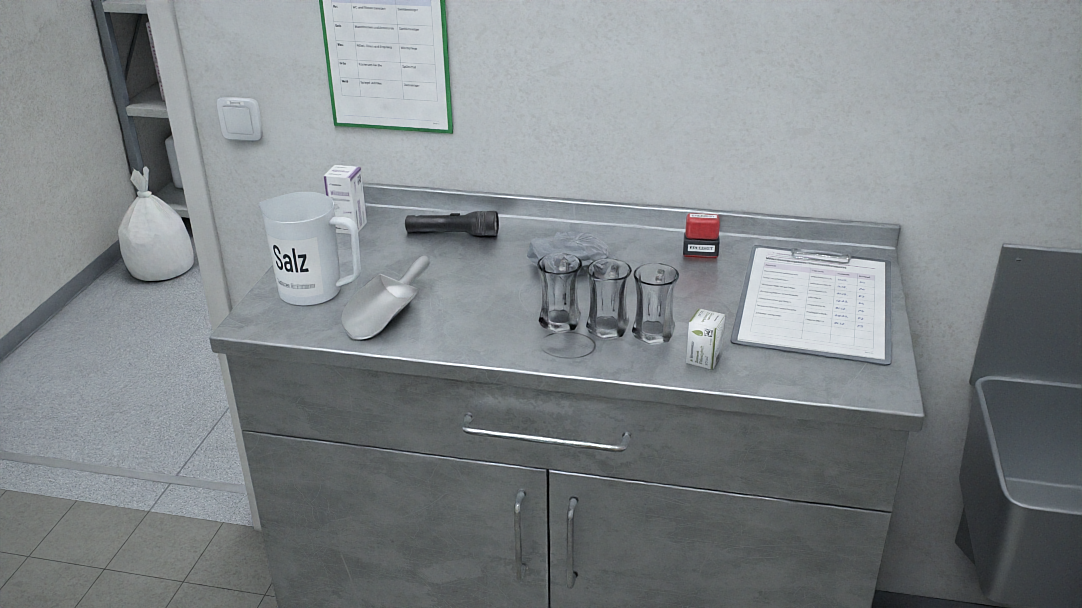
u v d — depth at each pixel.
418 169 1.924
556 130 1.828
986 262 1.786
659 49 1.716
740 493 1.548
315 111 1.907
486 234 1.834
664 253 1.784
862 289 1.663
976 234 1.765
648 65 1.734
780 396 1.428
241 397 1.653
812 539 1.559
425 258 1.704
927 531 2.105
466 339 1.561
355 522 1.744
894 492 1.484
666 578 1.662
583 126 1.813
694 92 1.741
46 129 3.259
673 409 1.490
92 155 3.502
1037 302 1.791
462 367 1.505
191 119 1.955
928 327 1.872
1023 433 1.909
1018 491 1.927
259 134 1.943
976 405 1.835
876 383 1.451
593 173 1.855
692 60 1.714
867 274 1.704
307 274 1.619
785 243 1.810
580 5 1.706
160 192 3.888
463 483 1.648
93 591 2.342
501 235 1.850
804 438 1.469
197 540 2.479
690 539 1.609
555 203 1.881
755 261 1.747
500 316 1.616
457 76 1.814
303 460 1.696
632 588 1.689
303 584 1.853
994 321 1.826
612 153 1.828
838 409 1.409
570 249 1.721
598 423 1.531
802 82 1.695
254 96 1.917
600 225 1.878
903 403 1.410
